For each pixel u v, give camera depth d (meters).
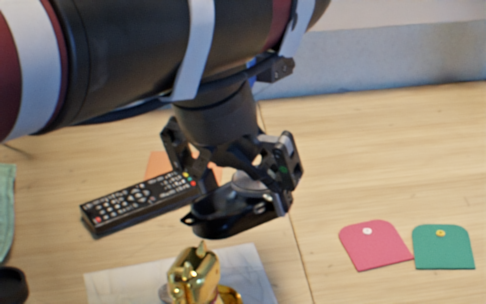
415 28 1.345
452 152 1.257
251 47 0.597
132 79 0.497
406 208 1.152
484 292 1.036
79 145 1.223
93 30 0.460
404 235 1.110
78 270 1.025
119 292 1.000
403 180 1.199
